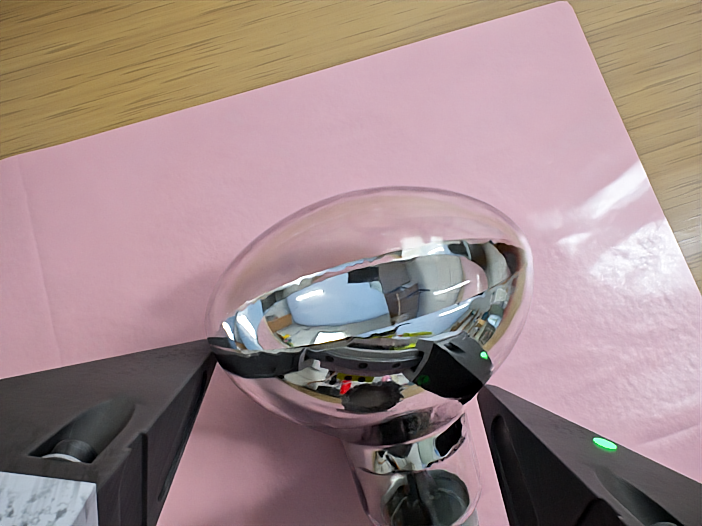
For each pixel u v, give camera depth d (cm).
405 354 7.6
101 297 15.3
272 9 17.2
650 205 15.7
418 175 15.9
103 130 16.4
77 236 15.6
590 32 17.0
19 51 16.9
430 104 16.4
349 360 7.6
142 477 7.1
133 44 17.0
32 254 15.4
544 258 15.4
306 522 14.0
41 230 15.6
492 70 16.6
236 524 14.0
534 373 14.8
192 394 9.3
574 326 15.0
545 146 16.1
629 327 15.0
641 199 15.7
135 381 8.2
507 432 10.5
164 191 15.9
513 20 17.0
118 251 15.6
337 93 16.5
